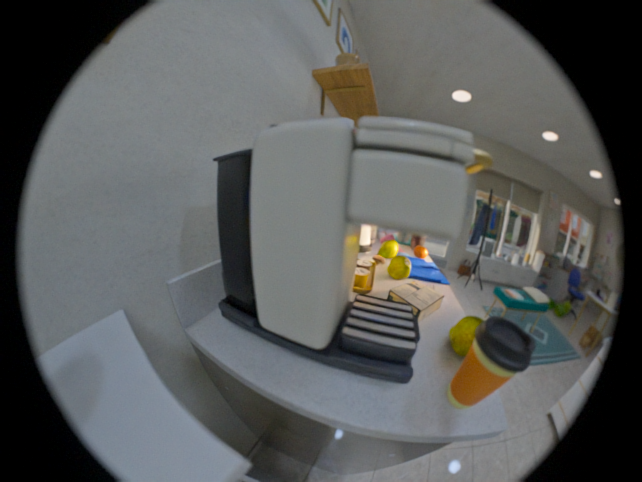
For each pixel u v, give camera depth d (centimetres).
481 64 52.6
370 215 13.8
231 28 11.0
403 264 42.7
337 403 14.9
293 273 17.2
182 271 22.2
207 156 21.9
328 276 16.1
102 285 9.8
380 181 12.7
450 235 11.7
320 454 22.8
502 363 7.5
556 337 66.4
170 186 17.6
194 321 23.9
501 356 7.9
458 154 9.5
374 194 13.2
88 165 5.6
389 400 14.8
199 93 15.3
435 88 132.7
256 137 14.7
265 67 23.6
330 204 14.0
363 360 18.1
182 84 12.0
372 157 12.4
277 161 14.4
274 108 31.9
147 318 16.2
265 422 23.7
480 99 107.6
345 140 12.4
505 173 194.6
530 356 6.0
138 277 15.0
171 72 9.3
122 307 12.4
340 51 52.3
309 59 35.3
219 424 28.4
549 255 157.9
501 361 7.6
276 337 22.0
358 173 13.2
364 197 13.6
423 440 9.7
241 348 21.3
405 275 43.2
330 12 28.1
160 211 17.1
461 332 18.8
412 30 53.4
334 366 19.1
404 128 10.6
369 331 23.7
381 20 52.0
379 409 13.8
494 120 131.2
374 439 12.2
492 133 167.7
